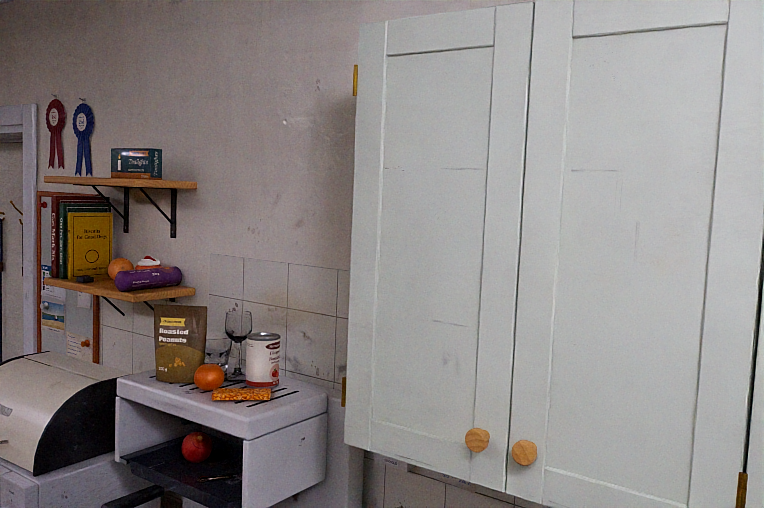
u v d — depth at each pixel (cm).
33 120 230.2
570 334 93.2
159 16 191.9
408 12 144.8
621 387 89.5
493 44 97.2
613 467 90.6
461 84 101.0
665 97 84.8
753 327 79.8
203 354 153.6
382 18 148.7
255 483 133.8
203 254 186.1
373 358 112.0
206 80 182.0
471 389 102.4
